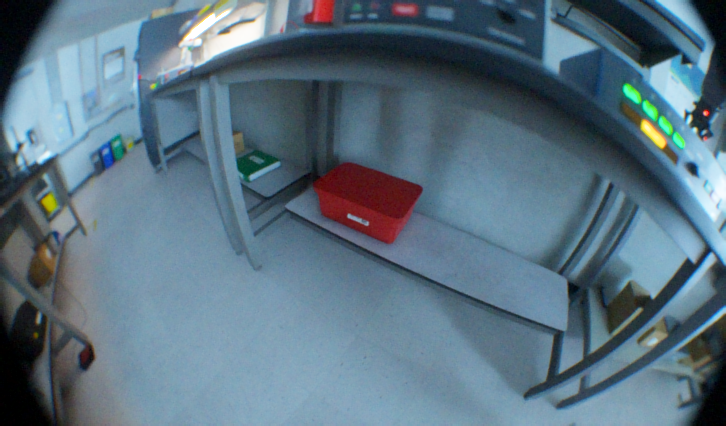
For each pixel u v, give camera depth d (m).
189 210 1.260
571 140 0.198
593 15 0.217
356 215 0.922
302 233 1.224
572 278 0.886
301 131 1.368
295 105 1.284
